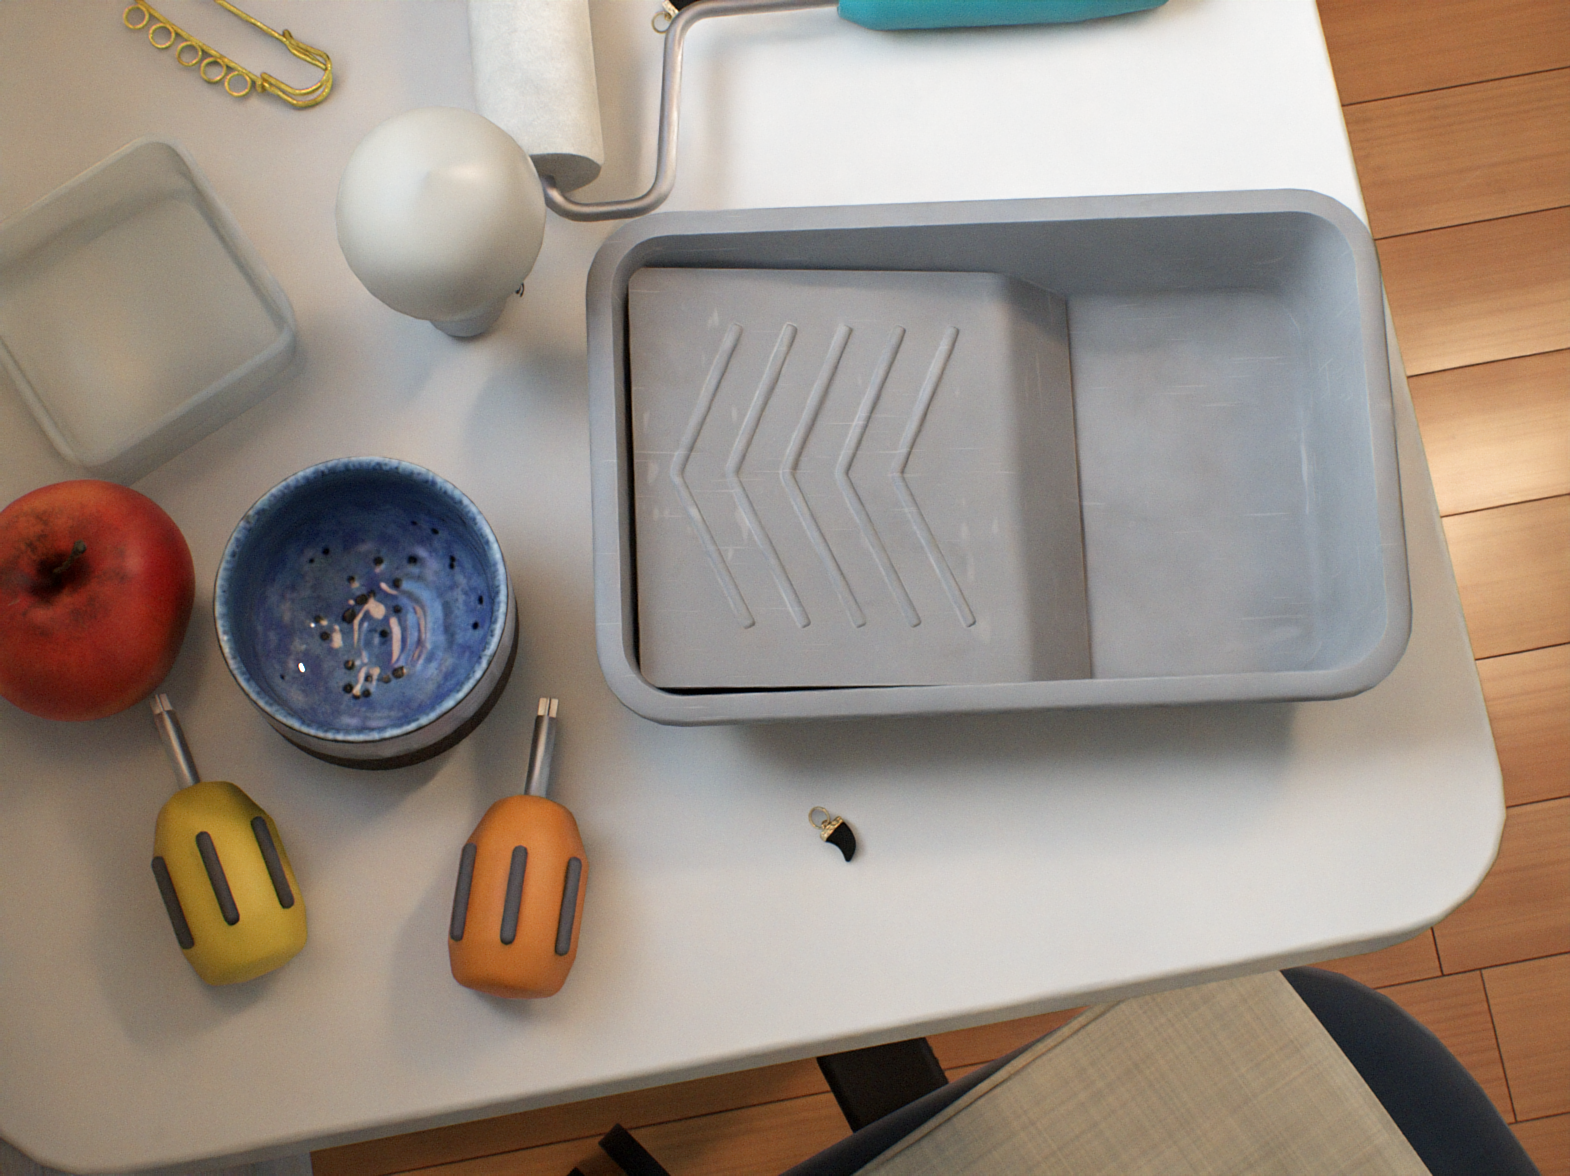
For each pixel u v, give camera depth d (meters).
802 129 0.950
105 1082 0.879
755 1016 0.885
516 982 0.858
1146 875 0.896
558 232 0.941
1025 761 0.904
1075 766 0.903
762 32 0.957
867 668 0.880
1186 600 0.912
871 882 0.895
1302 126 0.952
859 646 0.881
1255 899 0.895
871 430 0.897
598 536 0.867
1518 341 1.735
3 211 0.941
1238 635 0.910
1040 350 0.920
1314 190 0.947
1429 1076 1.171
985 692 0.857
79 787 0.899
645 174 0.946
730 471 0.886
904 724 0.906
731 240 0.892
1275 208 0.892
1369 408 0.878
